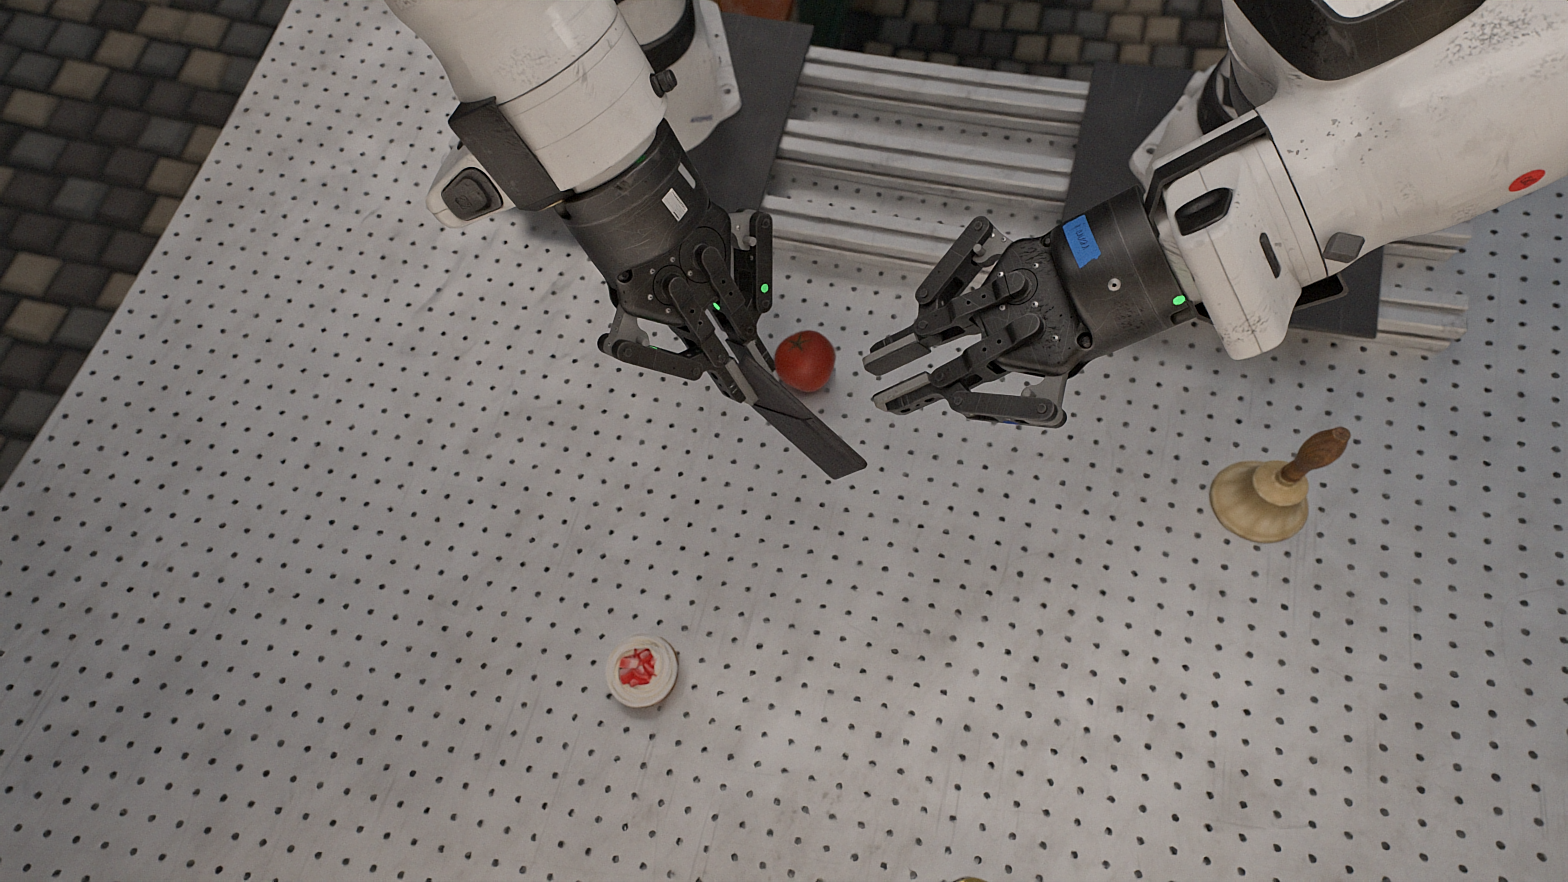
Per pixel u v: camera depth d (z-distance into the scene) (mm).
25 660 959
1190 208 448
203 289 1105
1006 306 537
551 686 914
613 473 993
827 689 896
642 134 469
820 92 1145
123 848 888
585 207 487
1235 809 842
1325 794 844
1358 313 958
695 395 1022
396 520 988
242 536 991
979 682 891
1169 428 975
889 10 6356
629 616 934
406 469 1009
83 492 1019
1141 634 900
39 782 914
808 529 957
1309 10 436
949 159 1075
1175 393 989
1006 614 913
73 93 6432
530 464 1002
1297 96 456
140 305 1101
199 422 1043
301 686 930
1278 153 454
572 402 1027
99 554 993
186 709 929
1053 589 920
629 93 461
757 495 974
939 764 866
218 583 974
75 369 5662
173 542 993
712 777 874
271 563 978
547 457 1004
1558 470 938
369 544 979
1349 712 867
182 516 1003
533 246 1106
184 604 968
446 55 443
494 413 1027
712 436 1002
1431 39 428
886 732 879
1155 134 1041
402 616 949
